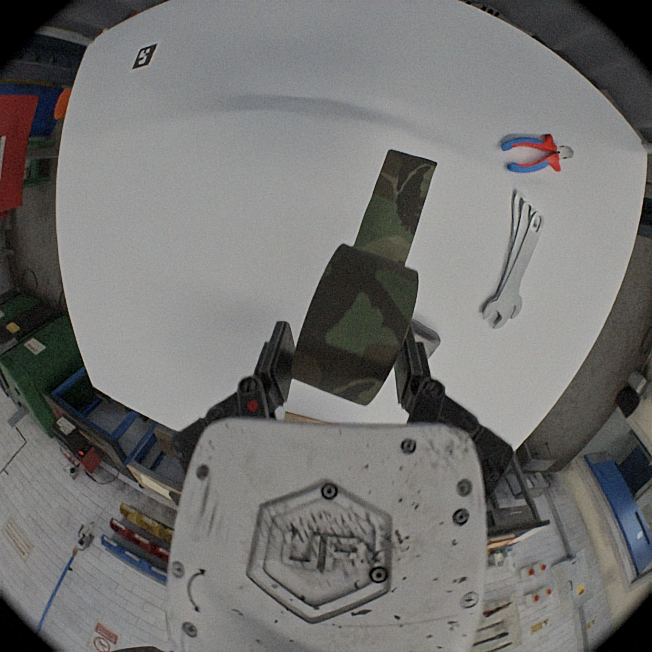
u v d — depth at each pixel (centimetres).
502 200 31.4
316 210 37.2
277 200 37.0
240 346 51.5
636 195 19.7
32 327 133.3
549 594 65.2
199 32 19.7
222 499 5.9
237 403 10.8
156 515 120.3
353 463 6.5
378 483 6.0
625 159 17.0
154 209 39.1
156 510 123.6
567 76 13.6
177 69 24.3
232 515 5.5
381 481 6.0
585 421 158.6
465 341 44.4
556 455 185.8
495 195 31.3
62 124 81.7
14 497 57.0
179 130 31.3
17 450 89.0
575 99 16.0
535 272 35.6
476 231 34.8
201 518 5.4
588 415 154.6
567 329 39.2
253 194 36.8
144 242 42.6
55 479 97.3
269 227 39.3
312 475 6.3
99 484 117.9
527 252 33.0
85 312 54.7
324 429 7.5
